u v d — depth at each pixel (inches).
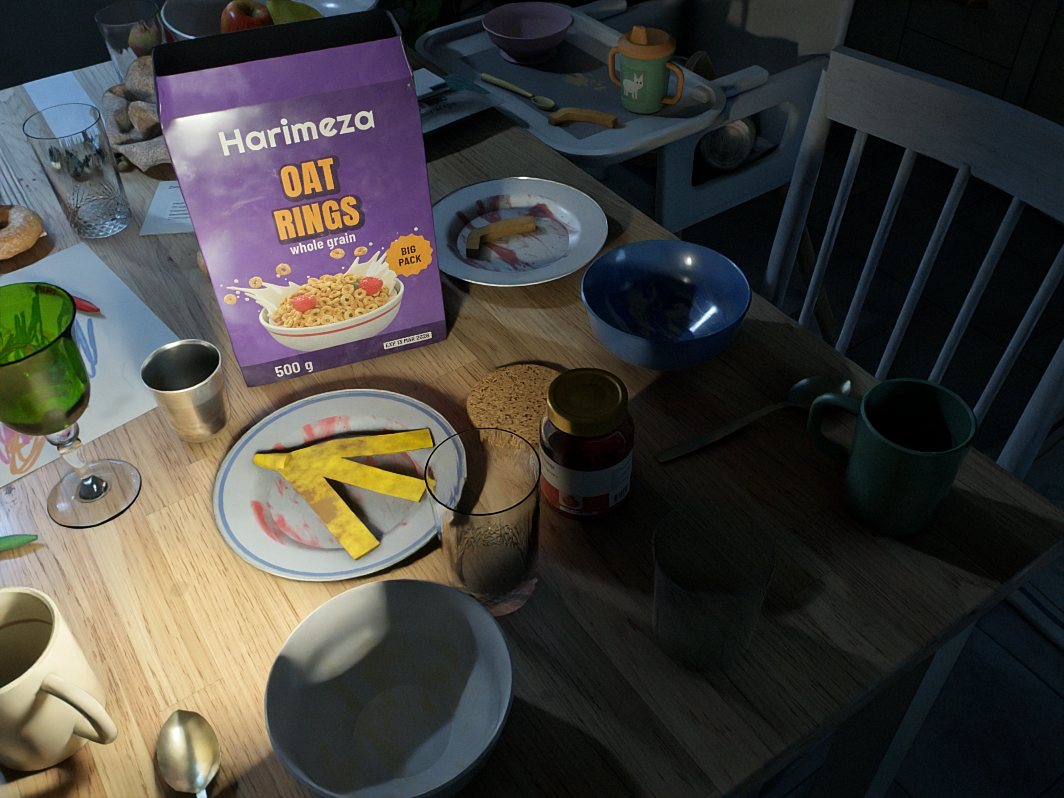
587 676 25.40
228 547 28.83
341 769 23.03
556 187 41.55
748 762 23.59
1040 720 55.16
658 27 62.06
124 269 39.33
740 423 31.50
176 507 30.02
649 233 40.15
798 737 24.02
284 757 21.19
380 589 24.54
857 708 25.27
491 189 41.66
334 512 28.41
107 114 46.25
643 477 30.39
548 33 55.31
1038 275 85.24
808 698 24.77
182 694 25.35
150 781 23.66
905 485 26.70
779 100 53.72
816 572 27.59
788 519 29.01
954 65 91.66
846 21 53.52
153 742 24.39
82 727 23.49
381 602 24.76
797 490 29.82
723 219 93.01
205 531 29.30
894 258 87.68
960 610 26.54
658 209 53.63
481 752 21.13
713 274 34.79
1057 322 80.56
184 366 31.92
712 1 60.80
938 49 92.39
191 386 32.45
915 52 94.66
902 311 43.34
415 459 30.82
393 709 24.57
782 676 25.24
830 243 45.32
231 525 28.49
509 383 33.36
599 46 55.52
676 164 51.87
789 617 26.53
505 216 41.02
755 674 25.30
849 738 38.79
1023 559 27.72
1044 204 36.74
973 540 28.25
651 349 31.33
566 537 28.75
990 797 52.05
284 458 29.83
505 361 34.57
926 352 78.27
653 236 39.98
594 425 26.42
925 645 25.83
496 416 32.20
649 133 48.02
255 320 32.04
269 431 31.32
